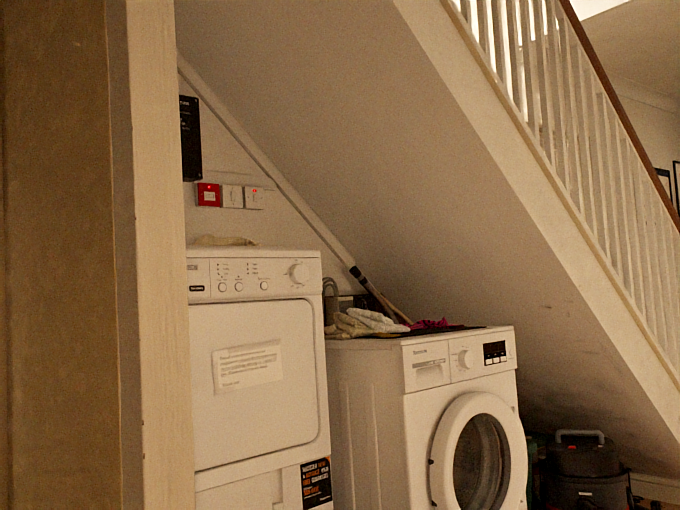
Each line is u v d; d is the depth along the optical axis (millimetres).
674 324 2682
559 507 2492
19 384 1730
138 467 1131
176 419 1164
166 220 1190
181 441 1167
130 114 1168
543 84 2151
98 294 1280
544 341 2487
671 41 3920
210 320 1572
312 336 1791
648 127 4935
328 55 1934
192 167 2200
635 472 2897
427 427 1763
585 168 2293
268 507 1645
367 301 2675
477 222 2161
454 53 1830
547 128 2139
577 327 2317
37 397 1600
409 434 1707
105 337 1250
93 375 1299
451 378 1854
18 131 1745
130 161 1167
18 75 1742
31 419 1639
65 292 1439
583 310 2228
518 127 1999
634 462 2835
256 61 2117
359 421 1824
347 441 1850
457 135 1912
